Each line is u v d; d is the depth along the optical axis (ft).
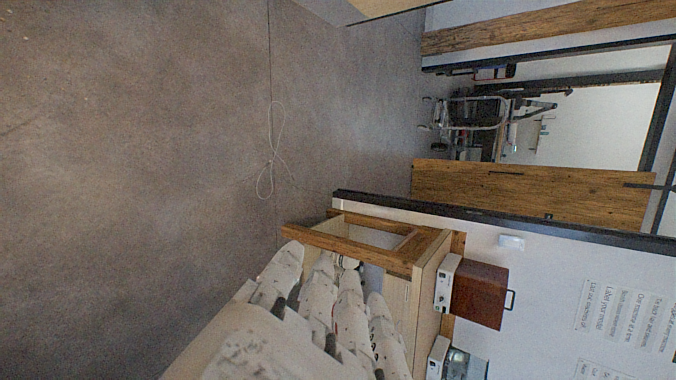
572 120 19.471
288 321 0.232
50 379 2.815
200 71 3.637
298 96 5.257
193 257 3.925
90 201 2.876
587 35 8.066
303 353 0.199
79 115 2.713
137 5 2.977
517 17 8.612
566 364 4.565
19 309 2.560
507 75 20.208
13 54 2.321
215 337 0.170
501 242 4.677
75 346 2.946
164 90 3.311
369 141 8.005
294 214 5.649
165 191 3.482
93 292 3.009
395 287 4.013
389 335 0.407
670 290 3.717
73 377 2.970
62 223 2.721
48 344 2.763
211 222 4.085
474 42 9.388
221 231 4.251
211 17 3.660
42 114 2.506
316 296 0.348
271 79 4.652
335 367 0.214
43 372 2.763
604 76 17.628
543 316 4.631
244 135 4.356
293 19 4.877
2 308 2.472
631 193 7.956
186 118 3.571
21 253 2.520
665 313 3.770
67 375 2.925
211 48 3.718
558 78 18.914
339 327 0.364
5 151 2.358
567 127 19.692
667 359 3.842
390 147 9.378
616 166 18.607
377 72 7.815
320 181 6.249
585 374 4.422
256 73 4.381
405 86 9.733
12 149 2.388
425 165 11.258
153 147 3.298
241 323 0.188
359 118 7.328
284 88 4.927
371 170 8.390
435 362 4.687
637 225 8.004
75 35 2.613
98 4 2.717
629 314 3.985
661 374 3.920
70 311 2.869
